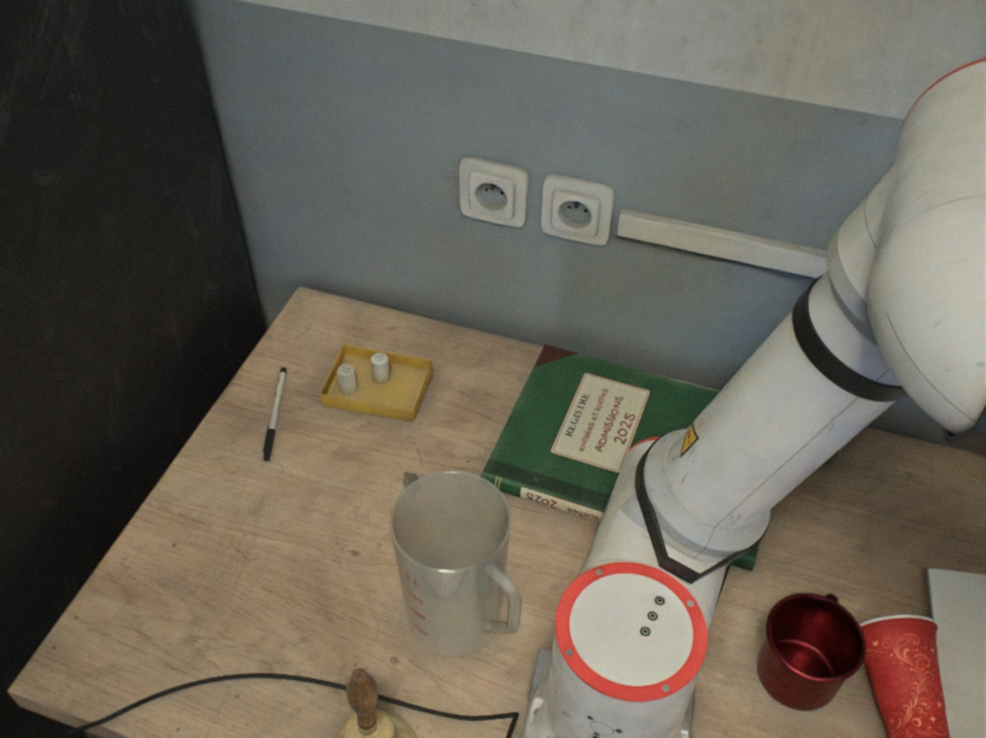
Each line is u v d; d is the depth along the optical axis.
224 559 1.041
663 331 1.189
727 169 1.002
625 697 0.706
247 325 1.353
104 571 1.030
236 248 1.272
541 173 1.083
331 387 1.204
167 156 1.078
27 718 1.088
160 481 1.111
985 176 0.473
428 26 1.001
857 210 0.586
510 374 1.227
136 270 1.074
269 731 0.914
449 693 0.940
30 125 0.871
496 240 1.176
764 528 0.805
